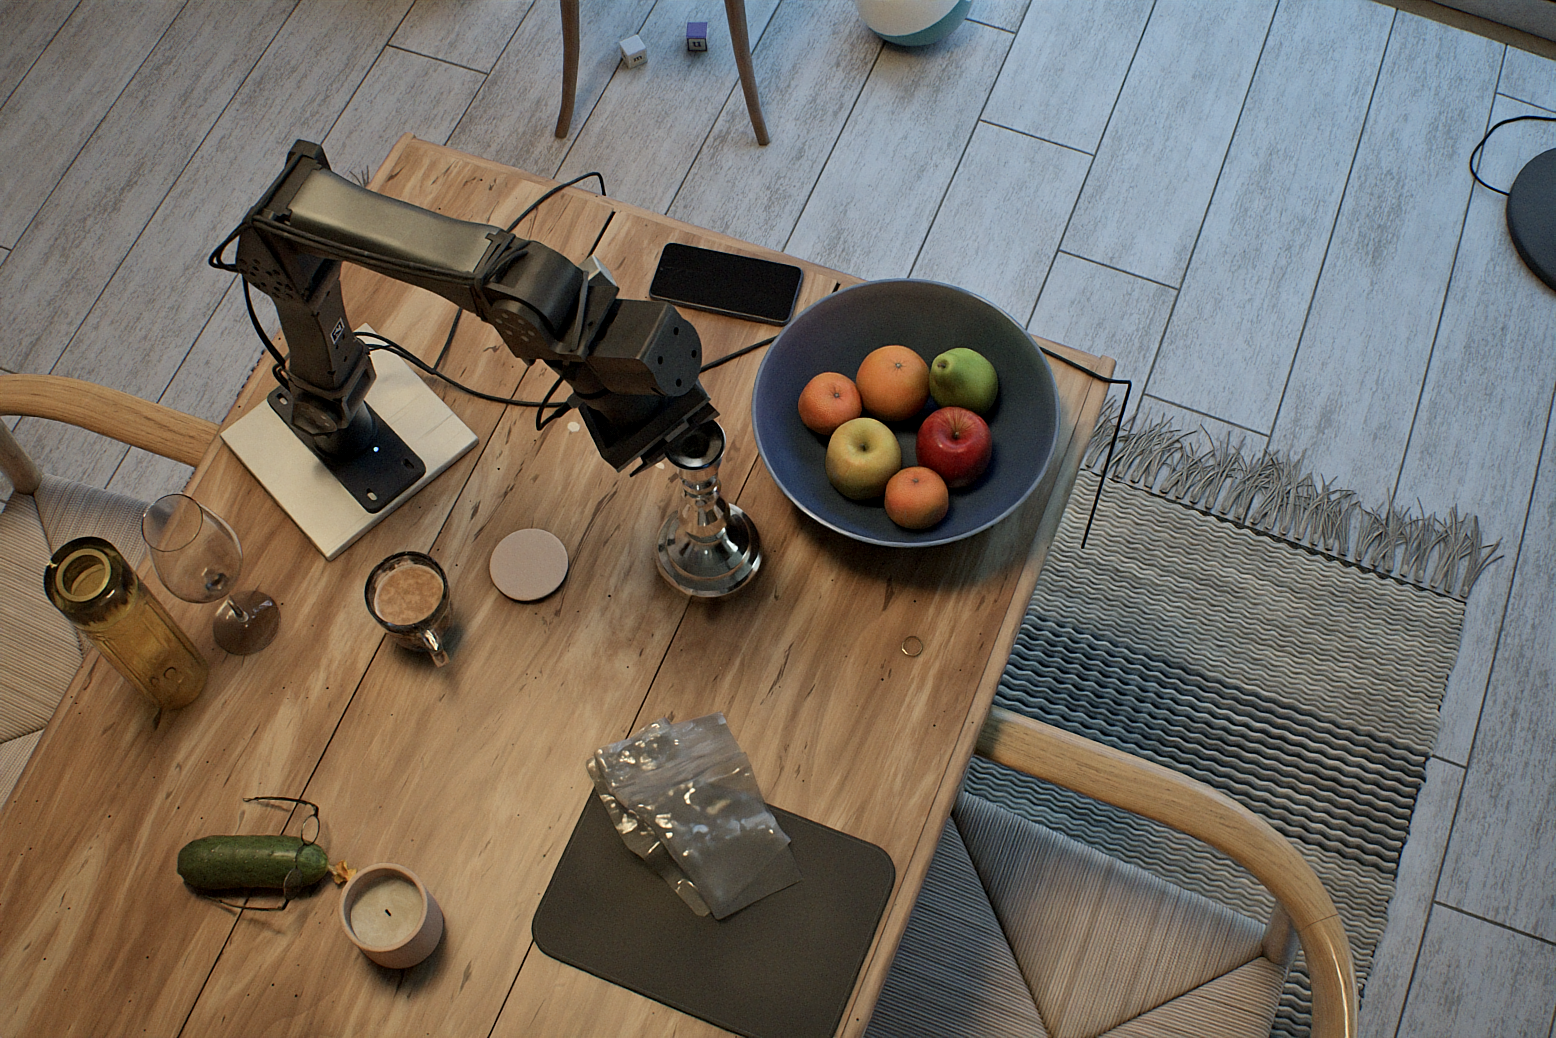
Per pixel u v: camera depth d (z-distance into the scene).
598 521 1.772
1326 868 2.362
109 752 1.676
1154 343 2.739
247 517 1.784
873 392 1.749
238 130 2.975
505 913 1.600
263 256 1.409
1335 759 2.429
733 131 2.939
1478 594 2.538
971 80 2.976
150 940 1.594
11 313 2.825
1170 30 3.017
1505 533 2.580
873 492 1.731
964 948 1.897
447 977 1.575
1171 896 1.899
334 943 1.590
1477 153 2.890
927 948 1.896
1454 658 2.492
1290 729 2.449
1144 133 2.919
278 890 1.613
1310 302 2.767
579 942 1.582
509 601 1.736
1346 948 1.611
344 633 1.725
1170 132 2.919
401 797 1.651
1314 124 2.921
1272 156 2.893
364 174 2.923
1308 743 2.440
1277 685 2.480
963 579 1.734
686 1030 1.549
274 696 1.698
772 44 3.021
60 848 1.634
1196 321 2.754
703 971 1.568
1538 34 2.987
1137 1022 1.867
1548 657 2.492
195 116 2.992
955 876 1.926
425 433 1.808
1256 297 2.772
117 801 1.654
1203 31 3.015
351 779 1.660
